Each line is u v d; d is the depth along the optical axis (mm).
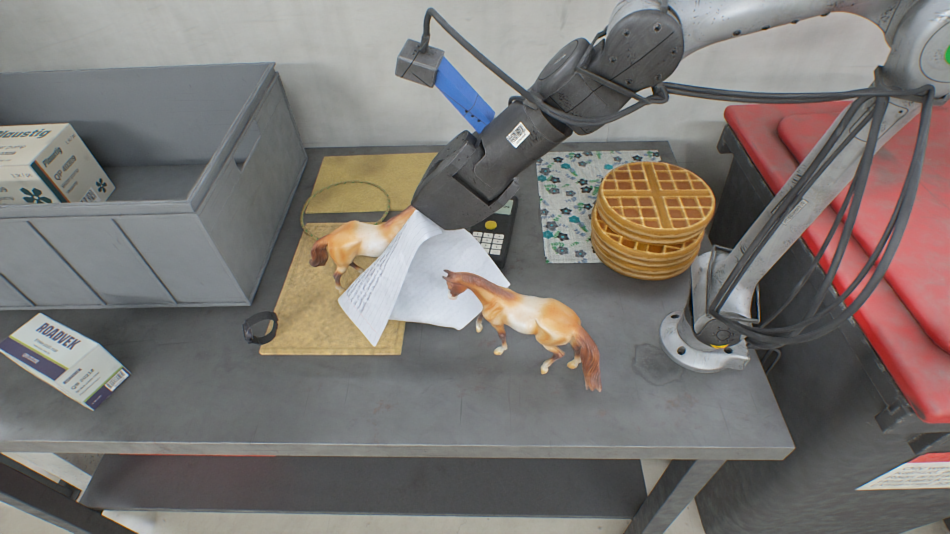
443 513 1129
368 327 695
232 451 670
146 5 949
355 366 722
